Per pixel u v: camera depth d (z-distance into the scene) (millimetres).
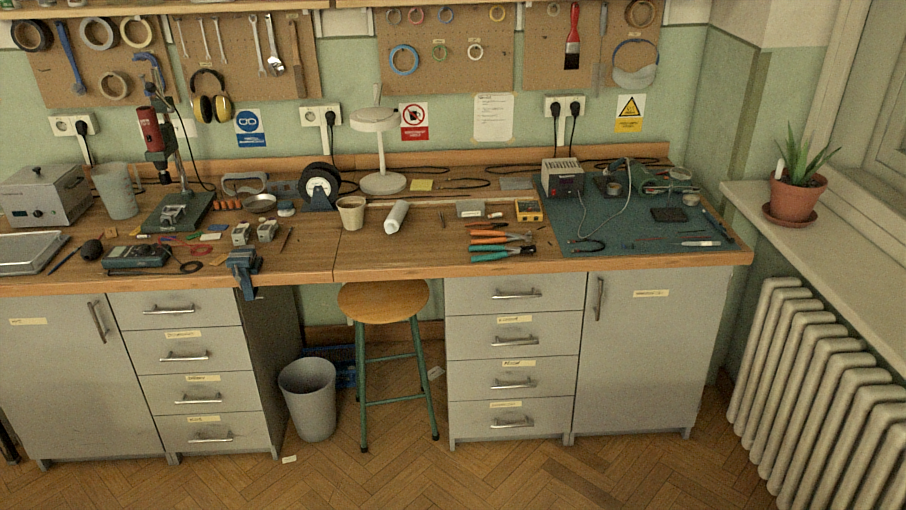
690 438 2305
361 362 2118
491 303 1921
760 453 1990
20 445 2147
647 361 2069
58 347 1942
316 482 2179
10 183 1969
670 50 2235
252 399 2086
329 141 2360
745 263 1798
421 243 1881
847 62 1771
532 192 2139
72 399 2054
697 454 2240
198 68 2178
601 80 2257
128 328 1915
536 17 2135
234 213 2090
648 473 2174
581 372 2083
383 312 2022
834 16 1809
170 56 2176
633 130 2385
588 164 2370
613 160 2397
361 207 1928
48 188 1960
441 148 2392
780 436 1865
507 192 2144
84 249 1813
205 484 2185
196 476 2216
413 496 2118
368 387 2586
